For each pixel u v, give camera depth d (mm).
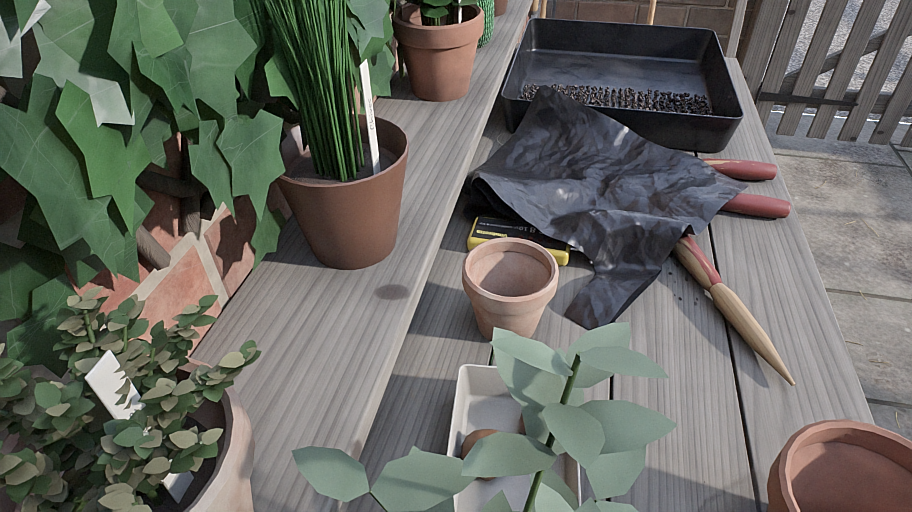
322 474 256
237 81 372
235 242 423
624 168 852
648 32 1170
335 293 426
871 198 2273
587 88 1076
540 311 587
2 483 185
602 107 888
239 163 322
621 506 270
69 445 221
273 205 471
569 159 884
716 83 1033
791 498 369
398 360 605
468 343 621
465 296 676
